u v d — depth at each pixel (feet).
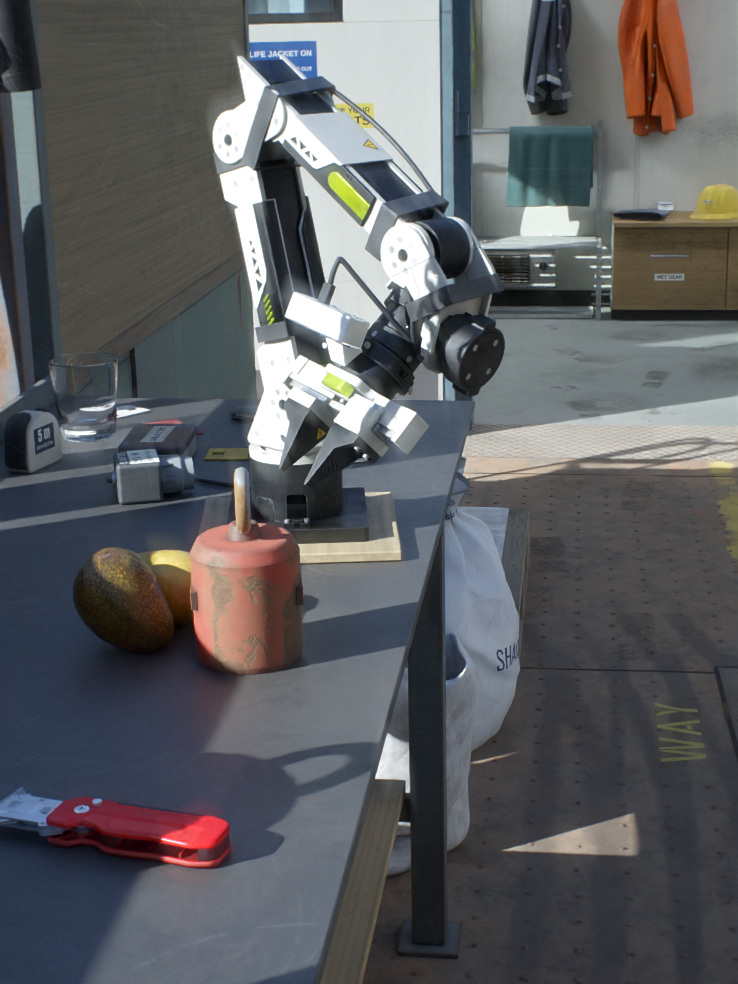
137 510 5.675
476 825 8.916
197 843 3.231
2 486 6.011
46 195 7.742
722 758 9.643
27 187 7.670
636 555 13.306
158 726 3.922
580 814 9.012
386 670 4.229
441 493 5.794
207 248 11.209
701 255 22.862
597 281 23.253
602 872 8.393
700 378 19.540
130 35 9.189
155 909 3.108
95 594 4.266
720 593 12.394
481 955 7.671
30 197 7.682
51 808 3.421
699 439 16.758
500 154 24.086
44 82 7.721
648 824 8.879
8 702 4.081
